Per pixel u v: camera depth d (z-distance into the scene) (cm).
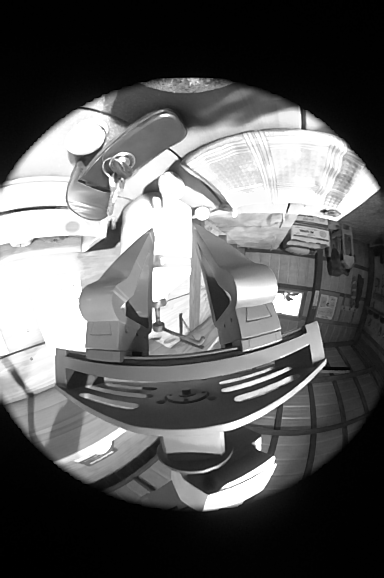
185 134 5.6
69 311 24.0
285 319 242.1
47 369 15.9
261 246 127.1
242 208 24.9
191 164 9.8
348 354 115.4
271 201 16.5
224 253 6.2
